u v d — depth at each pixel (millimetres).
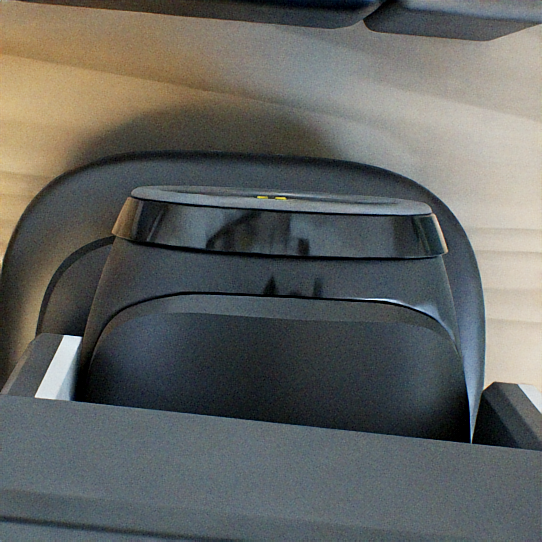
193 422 138
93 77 326
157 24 325
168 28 325
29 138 327
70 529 118
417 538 119
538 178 333
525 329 337
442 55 328
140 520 118
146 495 121
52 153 328
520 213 333
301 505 122
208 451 131
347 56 327
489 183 332
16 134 327
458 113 330
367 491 127
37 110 326
